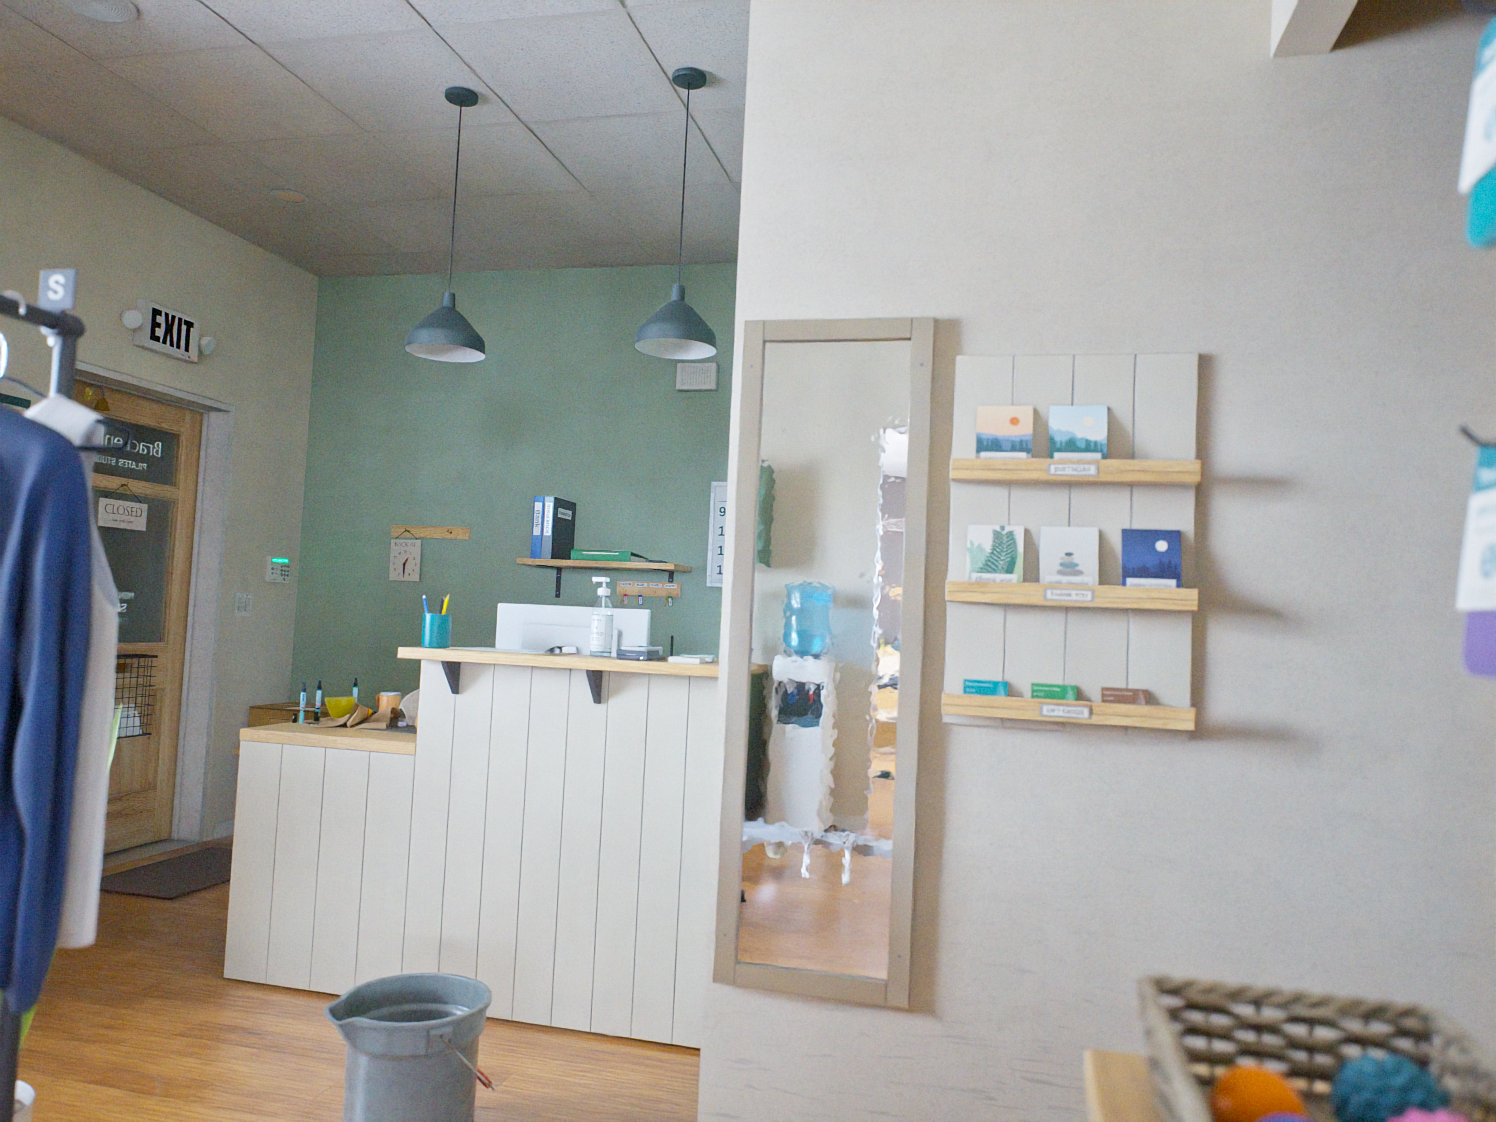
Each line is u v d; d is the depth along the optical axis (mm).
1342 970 1934
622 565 4896
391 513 5503
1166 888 2013
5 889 1151
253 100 3699
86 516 1191
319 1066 2665
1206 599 2029
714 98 3534
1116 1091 867
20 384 1328
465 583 5377
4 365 1339
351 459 5580
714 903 2218
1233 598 2018
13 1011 1145
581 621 3254
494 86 3521
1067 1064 2035
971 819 2106
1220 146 2077
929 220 2204
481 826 3048
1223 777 2002
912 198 2215
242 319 5149
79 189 4236
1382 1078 736
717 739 2240
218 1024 2896
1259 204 2053
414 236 5005
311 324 5653
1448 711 1920
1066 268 2131
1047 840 2070
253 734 3244
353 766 3158
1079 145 2141
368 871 3124
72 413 1296
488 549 5358
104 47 3387
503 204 4552
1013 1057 2059
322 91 3611
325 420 5633
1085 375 2097
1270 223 2046
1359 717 1954
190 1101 2451
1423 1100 716
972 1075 2074
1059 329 2127
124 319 4416
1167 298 2082
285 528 5502
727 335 5131
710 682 2914
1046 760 2080
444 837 3073
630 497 5195
